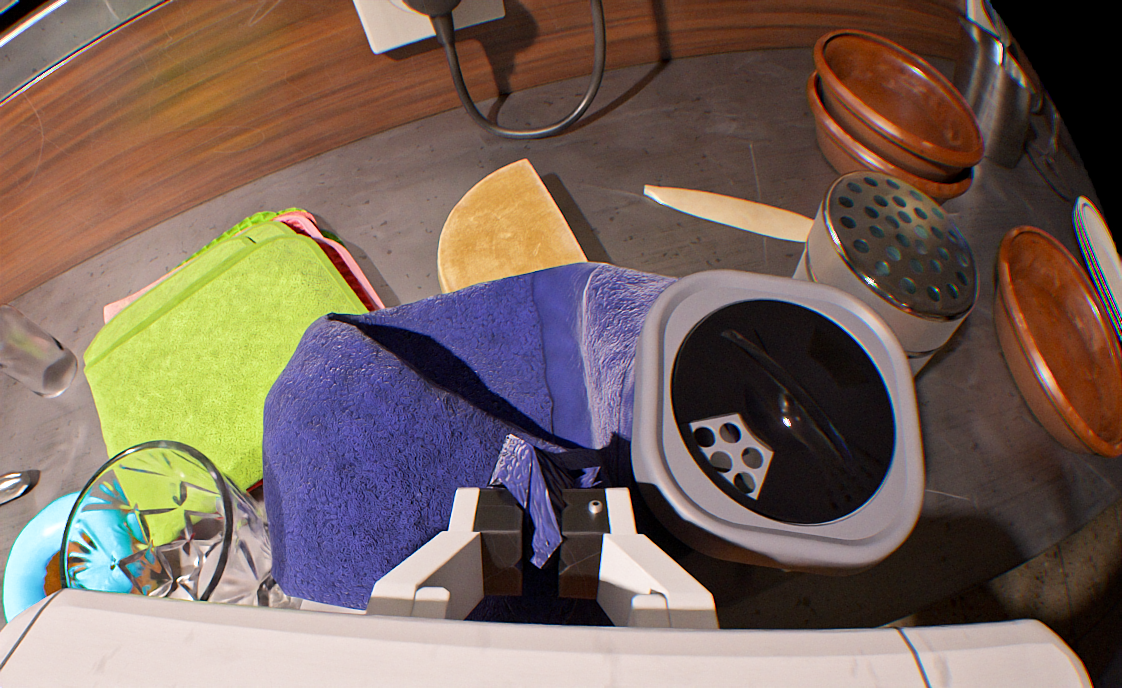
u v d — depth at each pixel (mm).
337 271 293
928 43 186
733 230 243
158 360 310
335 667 82
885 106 187
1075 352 126
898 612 169
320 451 204
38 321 429
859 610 178
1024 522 143
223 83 308
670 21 259
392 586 104
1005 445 156
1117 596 411
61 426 377
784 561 107
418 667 79
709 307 126
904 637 56
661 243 257
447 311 239
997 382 162
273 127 343
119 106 311
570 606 123
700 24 256
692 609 82
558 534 106
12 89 283
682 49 277
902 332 132
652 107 282
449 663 78
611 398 163
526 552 123
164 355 310
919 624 743
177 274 347
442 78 315
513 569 115
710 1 237
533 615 122
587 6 259
